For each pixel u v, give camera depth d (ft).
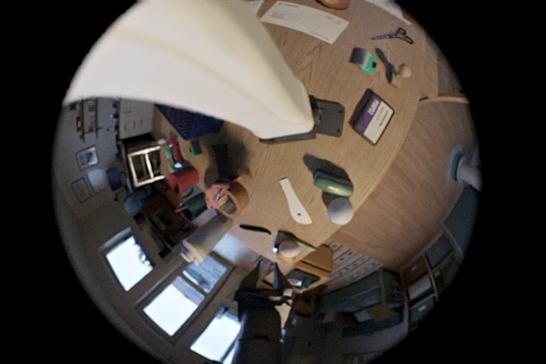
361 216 3.153
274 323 0.288
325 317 3.505
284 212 1.189
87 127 1.953
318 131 0.815
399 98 0.487
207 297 4.777
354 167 0.820
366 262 3.507
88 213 2.844
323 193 0.983
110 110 3.209
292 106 0.245
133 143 5.219
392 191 2.534
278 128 0.353
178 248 5.623
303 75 0.731
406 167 2.162
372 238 3.173
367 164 0.770
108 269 2.103
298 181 1.033
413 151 1.933
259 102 0.190
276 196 1.161
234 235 1.642
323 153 0.884
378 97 0.541
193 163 1.467
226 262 7.357
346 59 0.557
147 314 1.872
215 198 1.227
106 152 4.053
